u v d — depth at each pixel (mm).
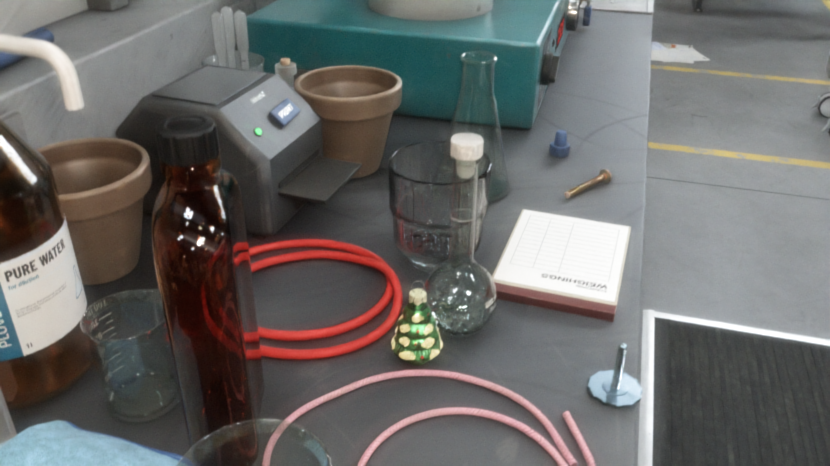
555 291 624
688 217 2619
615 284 633
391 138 916
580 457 479
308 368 550
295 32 959
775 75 3959
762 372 1912
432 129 942
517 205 771
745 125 3354
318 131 741
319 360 558
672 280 2279
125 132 689
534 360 560
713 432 1733
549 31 968
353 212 755
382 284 645
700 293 2220
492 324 598
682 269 2332
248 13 1047
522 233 705
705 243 2468
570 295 619
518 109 927
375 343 576
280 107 701
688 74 3959
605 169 810
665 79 3886
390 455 479
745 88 3778
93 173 666
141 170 608
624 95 1054
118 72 812
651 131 3284
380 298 627
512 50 893
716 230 2543
